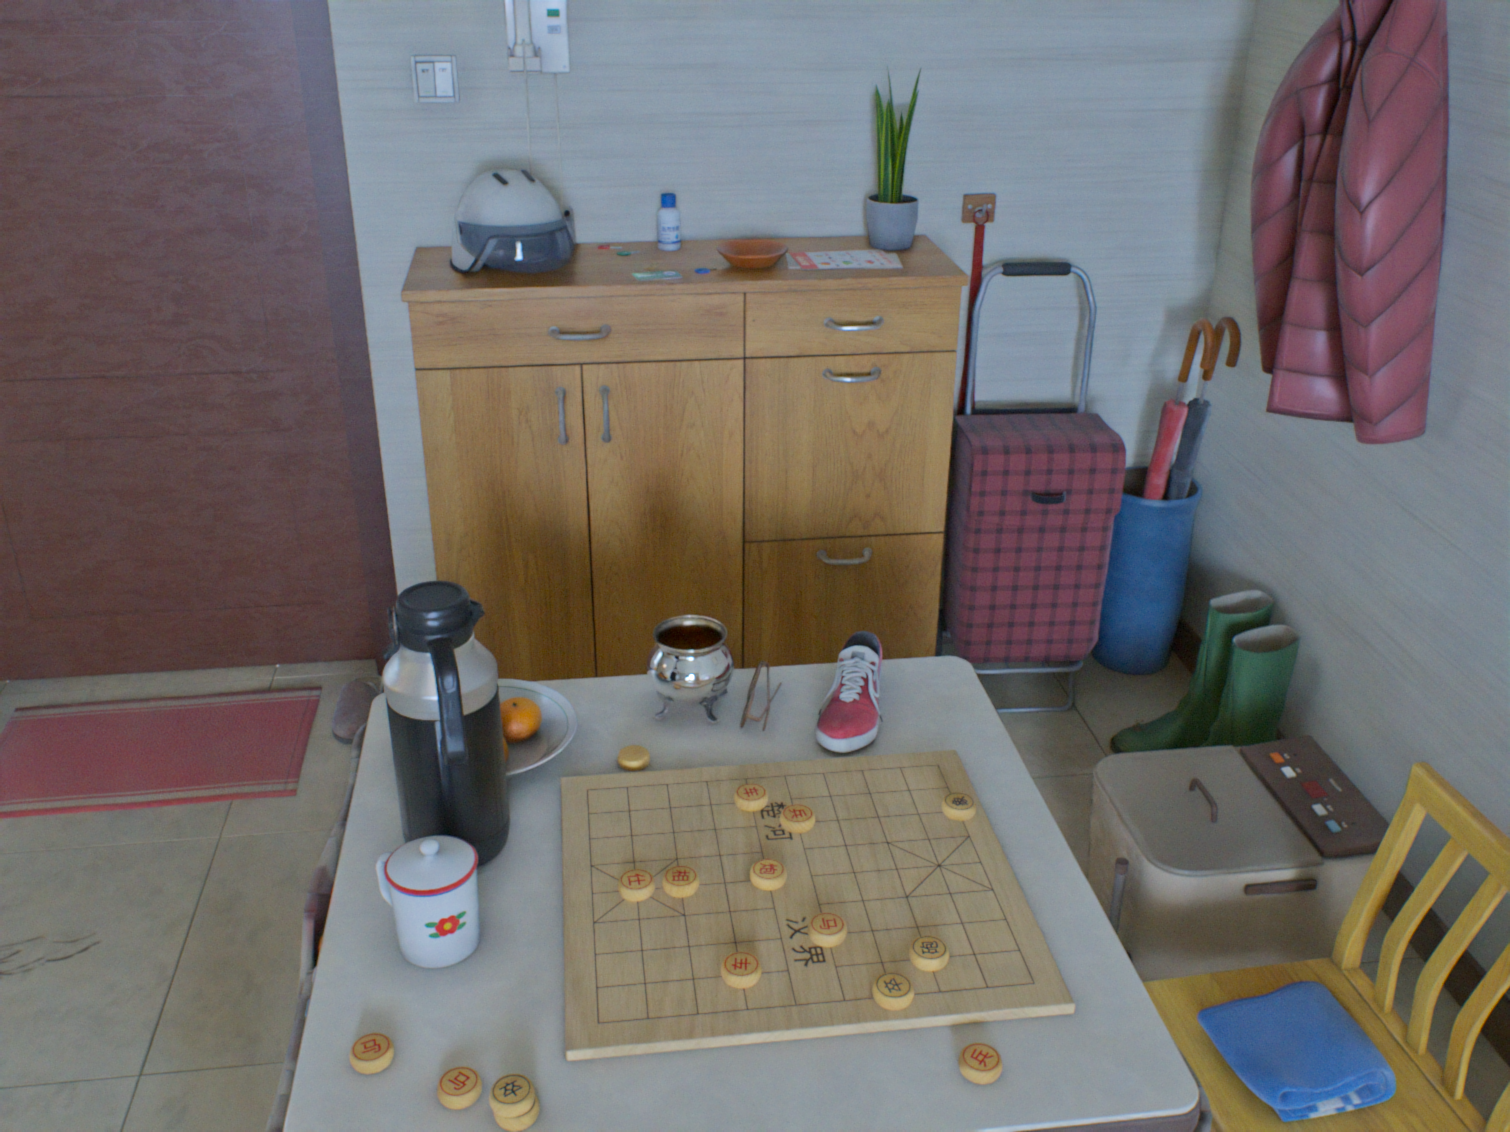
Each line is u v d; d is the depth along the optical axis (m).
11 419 2.964
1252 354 2.946
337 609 3.255
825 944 1.380
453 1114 1.209
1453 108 2.244
